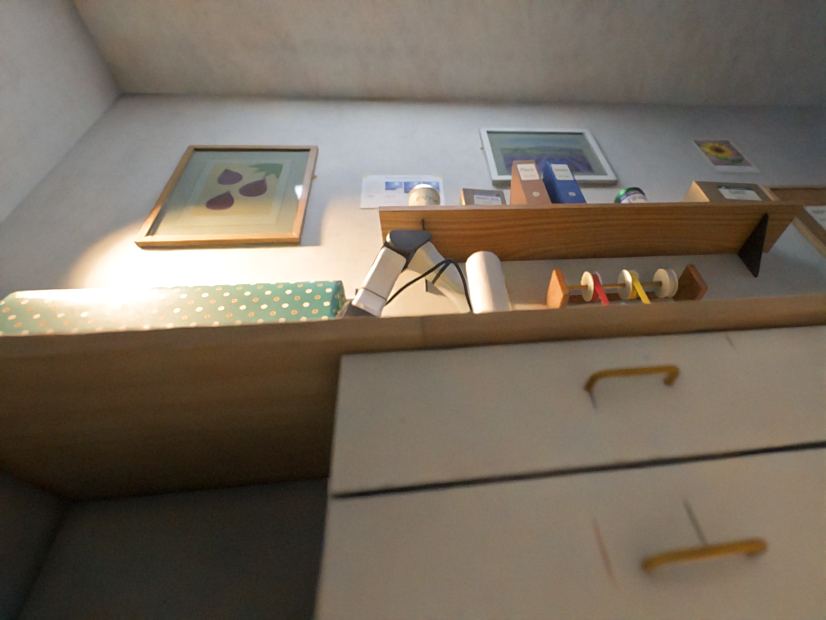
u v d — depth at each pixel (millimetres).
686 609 395
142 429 634
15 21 1387
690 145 1971
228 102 1901
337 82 1968
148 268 1230
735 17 1976
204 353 520
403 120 1917
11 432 597
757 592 408
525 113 2055
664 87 2182
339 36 1832
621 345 591
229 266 1259
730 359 589
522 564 408
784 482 481
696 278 1193
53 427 600
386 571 396
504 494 449
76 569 735
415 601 383
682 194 1698
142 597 717
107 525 782
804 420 535
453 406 511
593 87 2136
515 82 2069
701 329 623
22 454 645
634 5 1886
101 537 769
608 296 1275
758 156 1952
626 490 462
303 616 717
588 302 1275
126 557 752
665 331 615
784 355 601
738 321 620
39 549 731
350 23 1801
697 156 1909
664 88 2186
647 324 595
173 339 512
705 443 504
